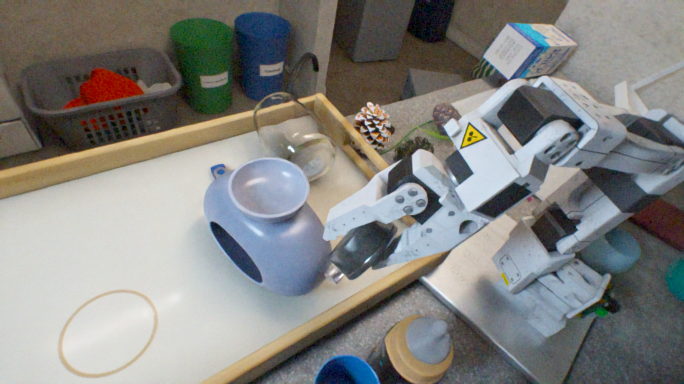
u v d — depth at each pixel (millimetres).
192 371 328
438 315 434
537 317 422
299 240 327
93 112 1501
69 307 346
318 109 572
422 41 2956
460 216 243
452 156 242
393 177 254
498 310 436
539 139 203
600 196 338
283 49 1897
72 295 354
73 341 328
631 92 784
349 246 272
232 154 512
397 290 418
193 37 1849
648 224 588
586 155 217
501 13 2654
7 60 1541
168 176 468
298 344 340
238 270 399
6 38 1489
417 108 714
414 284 456
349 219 267
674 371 437
